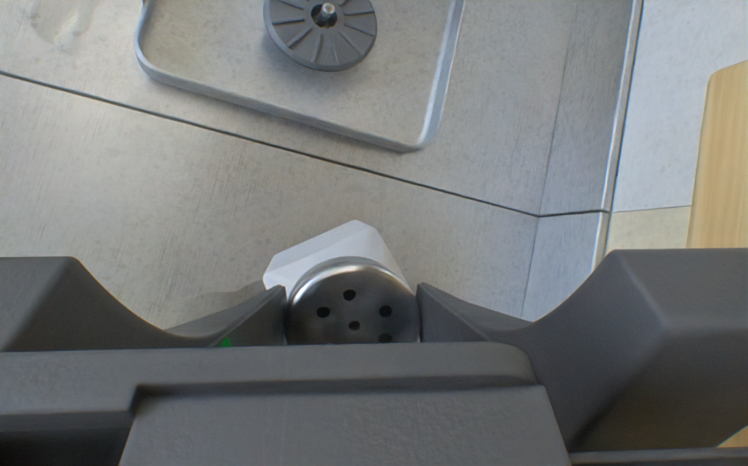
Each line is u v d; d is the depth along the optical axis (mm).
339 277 139
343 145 517
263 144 487
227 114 475
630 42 539
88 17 435
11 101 412
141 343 59
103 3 441
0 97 409
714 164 134
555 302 539
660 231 460
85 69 433
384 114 529
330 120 479
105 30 440
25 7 419
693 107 457
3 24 412
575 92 598
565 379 59
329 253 167
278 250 486
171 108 457
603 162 527
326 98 506
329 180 509
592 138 551
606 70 558
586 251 517
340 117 510
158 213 448
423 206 547
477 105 581
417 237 543
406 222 539
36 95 418
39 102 419
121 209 437
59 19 427
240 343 100
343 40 476
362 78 522
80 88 431
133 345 57
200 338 79
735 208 126
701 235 132
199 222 461
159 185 450
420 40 550
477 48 585
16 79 414
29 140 415
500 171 588
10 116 411
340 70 479
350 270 140
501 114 593
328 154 510
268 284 172
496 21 597
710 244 130
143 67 436
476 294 566
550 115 620
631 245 486
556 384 62
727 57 439
